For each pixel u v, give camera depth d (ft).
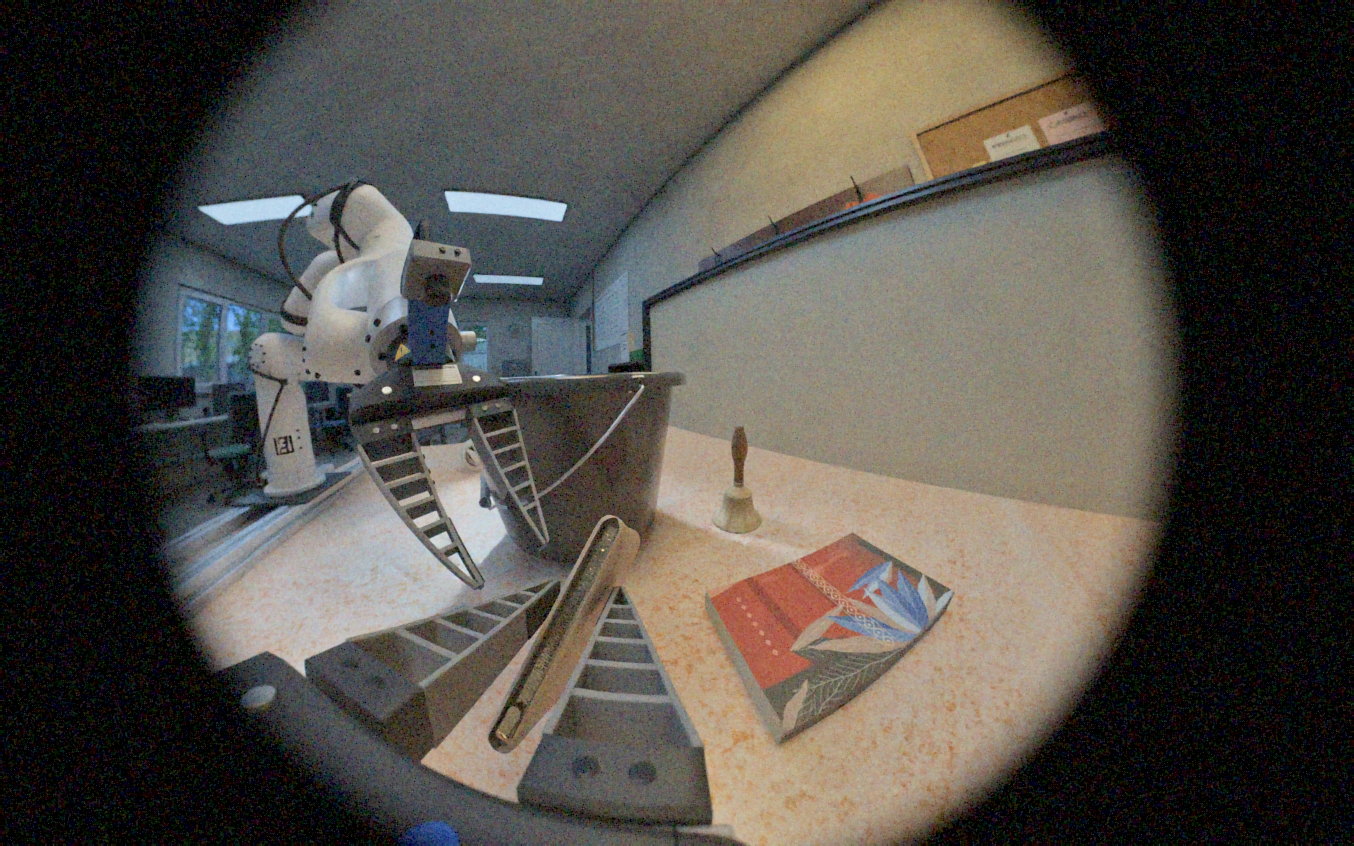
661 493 1.592
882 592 0.490
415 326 0.389
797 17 1.557
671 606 0.688
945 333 1.040
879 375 1.443
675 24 1.955
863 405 1.552
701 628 0.588
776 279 2.122
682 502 1.456
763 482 1.636
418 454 0.337
